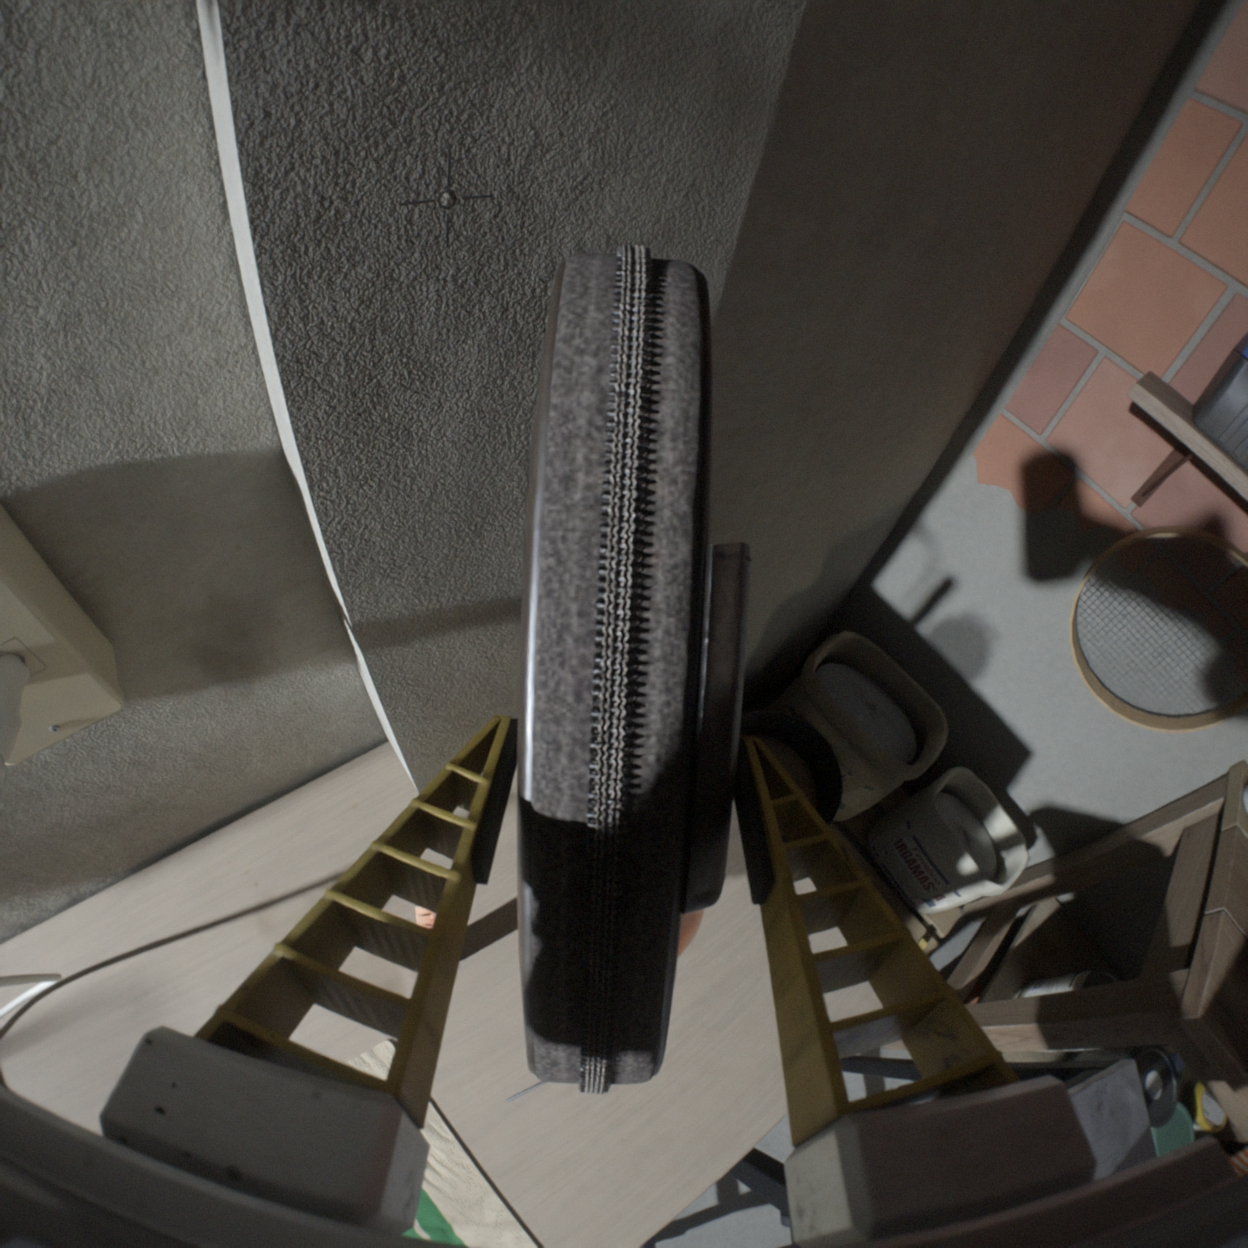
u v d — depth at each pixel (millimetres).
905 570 1179
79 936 299
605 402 75
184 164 121
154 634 242
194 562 234
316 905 57
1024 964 985
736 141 176
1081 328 680
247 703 327
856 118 266
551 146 143
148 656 247
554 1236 259
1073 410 750
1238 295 469
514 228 160
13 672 148
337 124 103
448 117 119
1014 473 889
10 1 59
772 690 1633
